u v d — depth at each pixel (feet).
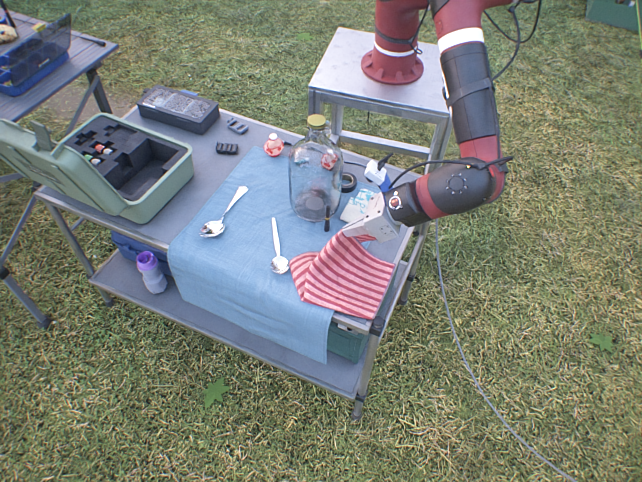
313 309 3.463
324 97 5.197
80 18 9.422
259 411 4.942
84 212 3.940
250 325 3.938
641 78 9.113
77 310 5.549
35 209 6.450
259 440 4.777
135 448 4.672
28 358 5.181
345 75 5.268
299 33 9.528
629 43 9.835
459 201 2.810
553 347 5.559
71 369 5.129
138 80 8.329
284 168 4.359
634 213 6.934
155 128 4.622
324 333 3.506
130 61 8.659
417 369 5.314
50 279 5.798
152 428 4.798
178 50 8.917
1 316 5.469
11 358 5.172
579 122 8.187
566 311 5.865
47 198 4.014
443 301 5.870
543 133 7.943
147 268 4.639
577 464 4.768
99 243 6.034
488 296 5.928
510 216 6.769
